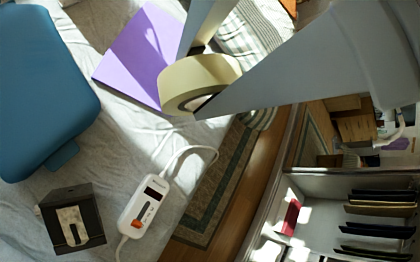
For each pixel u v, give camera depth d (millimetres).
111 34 285
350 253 804
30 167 160
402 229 624
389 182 864
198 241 974
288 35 608
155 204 291
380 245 882
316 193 1529
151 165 318
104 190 260
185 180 359
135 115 308
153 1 343
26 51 153
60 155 201
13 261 105
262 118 542
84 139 249
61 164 201
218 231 1080
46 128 175
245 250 1118
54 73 183
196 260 952
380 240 908
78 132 212
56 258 183
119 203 272
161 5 357
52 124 180
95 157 258
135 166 299
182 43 86
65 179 222
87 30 255
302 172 1290
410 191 687
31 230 169
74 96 203
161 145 335
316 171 1179
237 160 1237
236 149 1241
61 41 194
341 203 1382
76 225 156
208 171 1075
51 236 135
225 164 1165
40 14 162
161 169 330
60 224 145
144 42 317
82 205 166
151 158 320
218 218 1085
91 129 258
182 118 369
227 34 397
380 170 810
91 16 258
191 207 975
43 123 172
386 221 962
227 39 402
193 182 374
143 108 319
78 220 159
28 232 164
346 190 1223
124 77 290
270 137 1527
